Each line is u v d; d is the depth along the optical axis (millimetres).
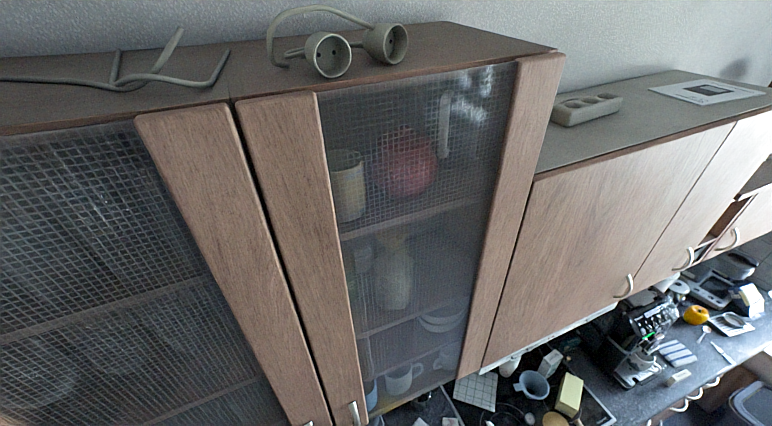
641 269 1106
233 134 348
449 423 1307
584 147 701
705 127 765
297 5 595
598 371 1506
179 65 454
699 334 1643
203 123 330
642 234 944
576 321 1134
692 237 1129
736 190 1040
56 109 324
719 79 1017
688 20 1027
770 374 1943
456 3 708
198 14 547
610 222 820
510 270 748
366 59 459
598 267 948
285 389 648
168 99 345
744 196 1066
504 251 693
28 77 388
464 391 1431
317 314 562
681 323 1691
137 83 344
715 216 1100
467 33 591
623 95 940
